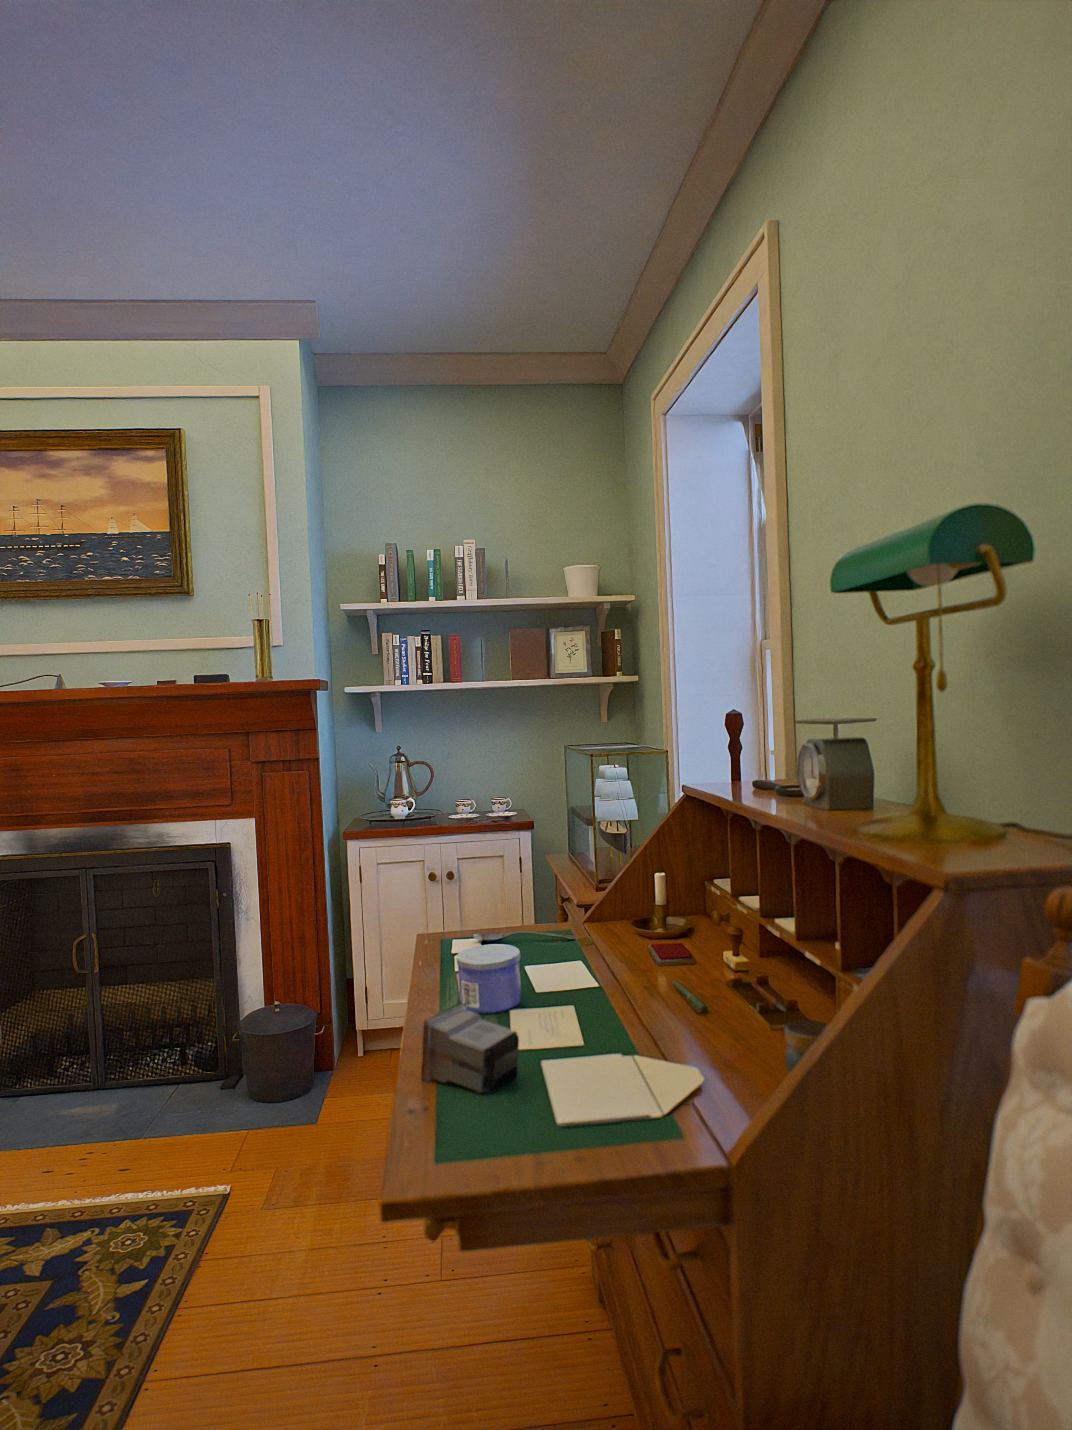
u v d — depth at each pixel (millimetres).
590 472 3466
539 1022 1262
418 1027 1270
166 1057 2898
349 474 3375
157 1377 1628
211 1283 1891
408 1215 828
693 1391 1053
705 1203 878
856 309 1538
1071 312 1022
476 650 3440
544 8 1695
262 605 2878
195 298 2812
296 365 2929
